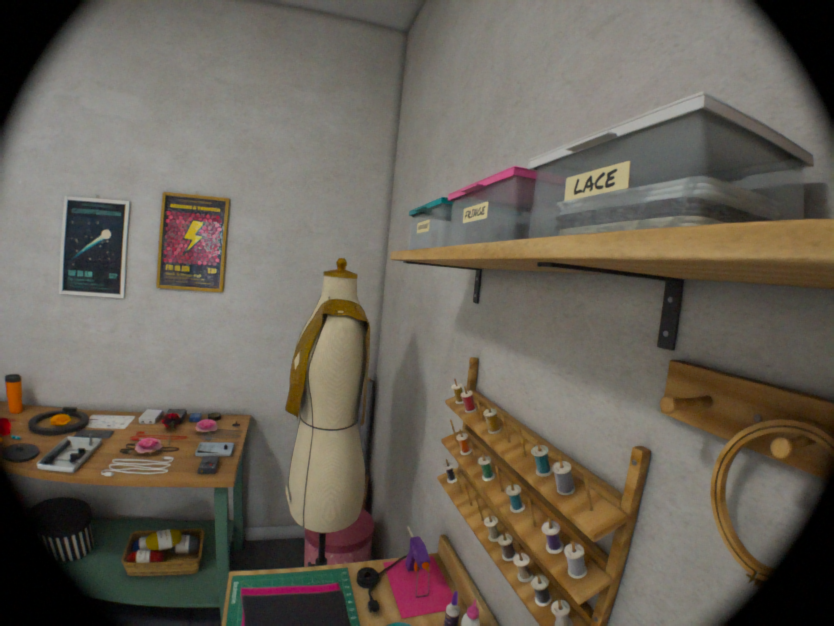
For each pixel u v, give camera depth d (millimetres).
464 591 918
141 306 1776
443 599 918
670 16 489
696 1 444
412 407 1493
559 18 745
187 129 1763
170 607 1467
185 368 1862
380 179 2066
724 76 418
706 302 442
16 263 1573
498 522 796
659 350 502
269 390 1995
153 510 1862
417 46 1808
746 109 394
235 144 1837
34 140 1542
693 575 407
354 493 1139
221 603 1389
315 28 1889
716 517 357
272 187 1909
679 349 473
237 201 1867
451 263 790
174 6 1673
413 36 1899
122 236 1716
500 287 920
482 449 905
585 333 641
